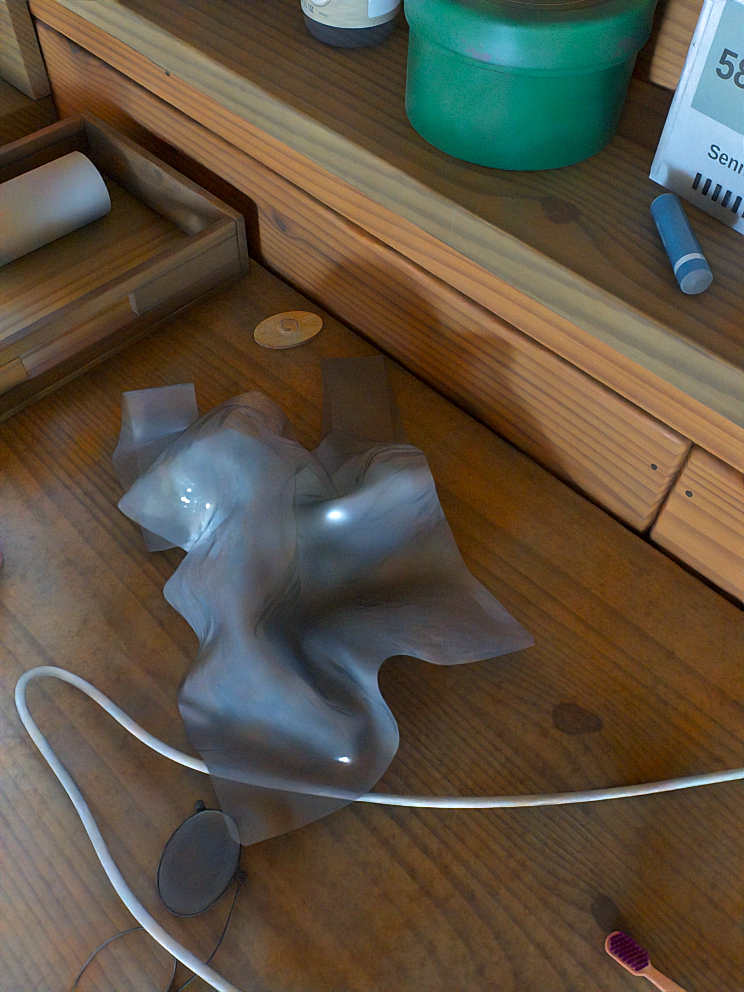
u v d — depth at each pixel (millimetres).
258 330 651
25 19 750
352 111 360
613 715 480
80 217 689
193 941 408
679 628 514
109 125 718
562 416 550
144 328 642
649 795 454
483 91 315
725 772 451
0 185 662
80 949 405
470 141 331
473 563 537
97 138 727
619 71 318
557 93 312
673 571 537
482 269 527
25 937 407
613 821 446
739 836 443
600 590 528
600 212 323
